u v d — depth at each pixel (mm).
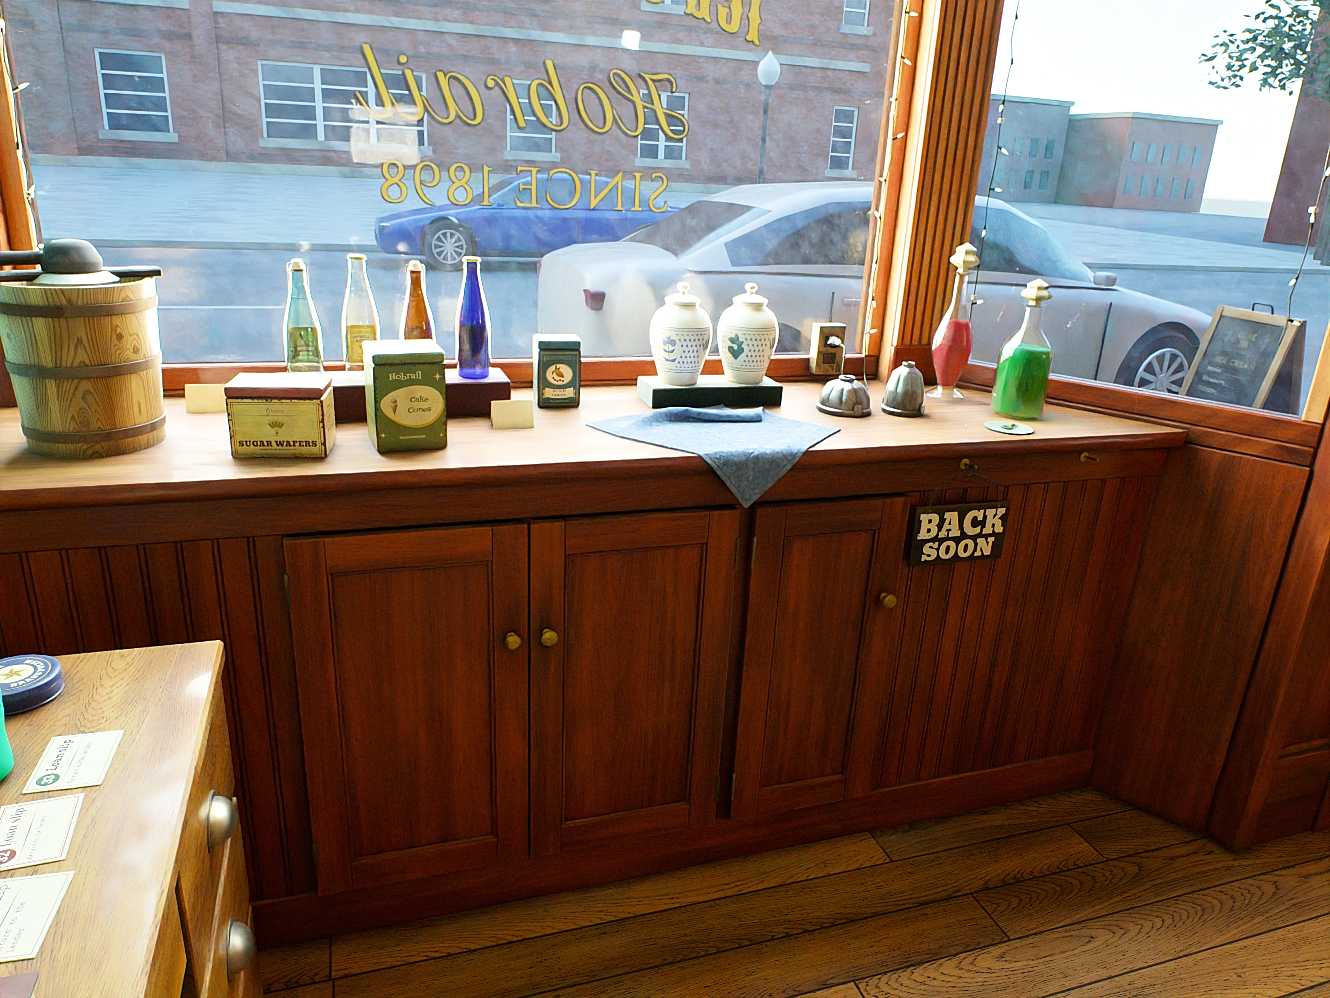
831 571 1867
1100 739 2319
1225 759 2150
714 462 1665
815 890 1981
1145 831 2217
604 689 1789
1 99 1612
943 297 2289
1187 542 2087
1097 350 5651
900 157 2189
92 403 1450
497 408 1759
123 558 1440
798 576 1845
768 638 1863
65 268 1429
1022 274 5401
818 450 1739
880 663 1980
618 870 1960
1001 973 1790
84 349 1418
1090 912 1954
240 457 1513
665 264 4867
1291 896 2025
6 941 787
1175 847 2162
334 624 1567
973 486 1922
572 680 1759
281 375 1562
